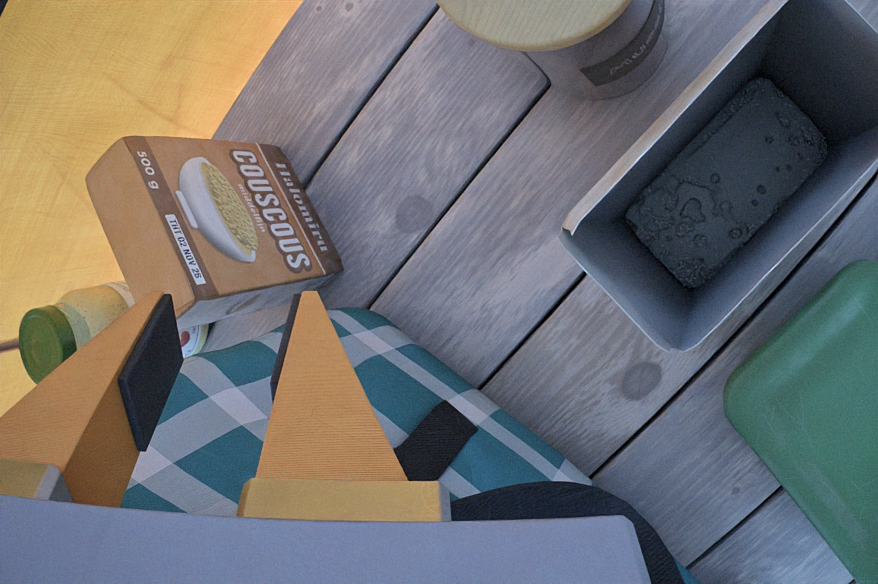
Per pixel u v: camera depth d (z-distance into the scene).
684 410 0.445
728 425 0.434
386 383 0.400
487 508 0.217
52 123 0.456
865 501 0.341
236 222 0.430
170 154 0.404
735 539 0.441
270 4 0.551
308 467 0.102
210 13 0.504
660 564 0.239
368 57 0.490
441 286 0.496
